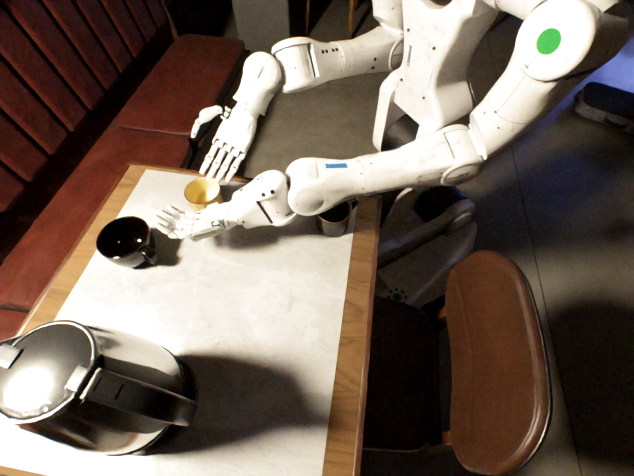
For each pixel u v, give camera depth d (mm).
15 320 976
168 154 1350
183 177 899
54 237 1125
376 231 816
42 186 1248
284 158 1987
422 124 733
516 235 1713
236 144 772
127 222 748
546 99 485
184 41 1821
